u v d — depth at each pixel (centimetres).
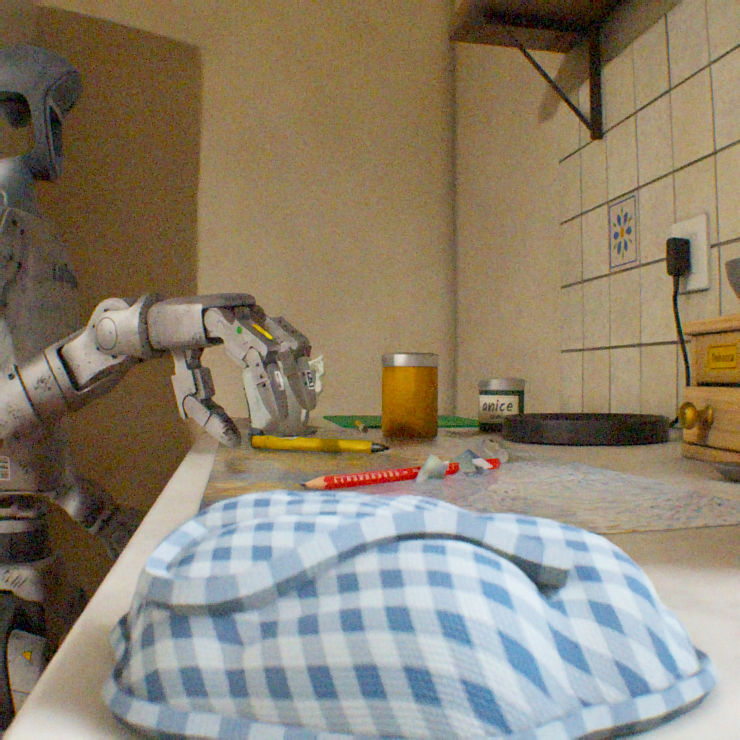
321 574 14.5
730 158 90.2
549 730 12.9
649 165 110.2
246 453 68.7
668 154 104.8
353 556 14.7
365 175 214.2
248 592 14.1
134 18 204.2
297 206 210.9
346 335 212.5
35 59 88.8
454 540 15.2
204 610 14.2
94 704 15.1
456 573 14.0
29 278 83.5
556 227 147.4
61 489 110.0
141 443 202.8
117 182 202.9
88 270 201.2
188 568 15.3
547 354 151.9
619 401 119.7
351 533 14.8
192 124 206.5
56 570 91.6
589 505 40.7
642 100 111.5
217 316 65.4
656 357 108.5
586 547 15.8
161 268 204.5
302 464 60.5
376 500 19.3
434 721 12.7
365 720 12.8
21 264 81.1
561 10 119.9
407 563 14.2
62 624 92.7
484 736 12.7
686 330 65.1
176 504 41.0
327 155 212.5
